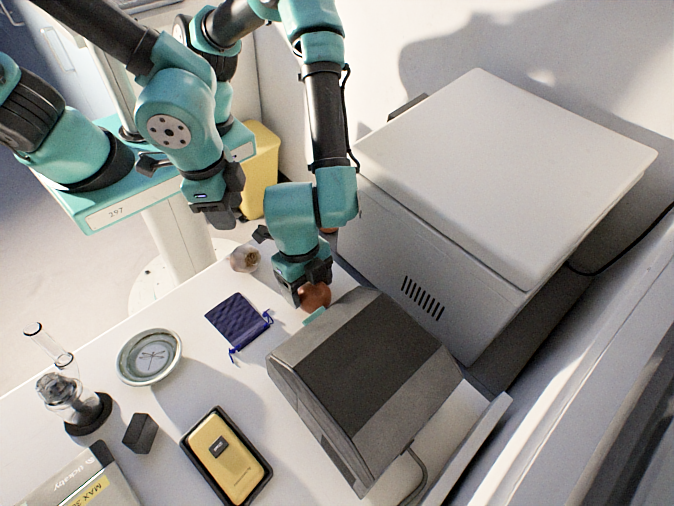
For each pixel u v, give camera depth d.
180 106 0.513
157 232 1.312
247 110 1.856
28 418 0.655
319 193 0.620
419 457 0.650
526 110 0.898
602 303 0.727
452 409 0.695
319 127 0.629
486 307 0.750
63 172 0.950
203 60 0.591
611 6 0.818
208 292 0.795
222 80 1.121
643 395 0.398
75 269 1.817
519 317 1.002
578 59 0.895
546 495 0.367
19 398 0.671
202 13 0.965
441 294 0.828
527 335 0.975
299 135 1.808
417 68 1.181
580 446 0.392
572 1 0.855
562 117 0.887
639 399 0.396
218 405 0.675
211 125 0.566
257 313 0.772
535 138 0.841
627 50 0.834
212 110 0.570
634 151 0.830
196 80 0.555
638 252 0.864
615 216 1.008
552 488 0.370
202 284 0.805
